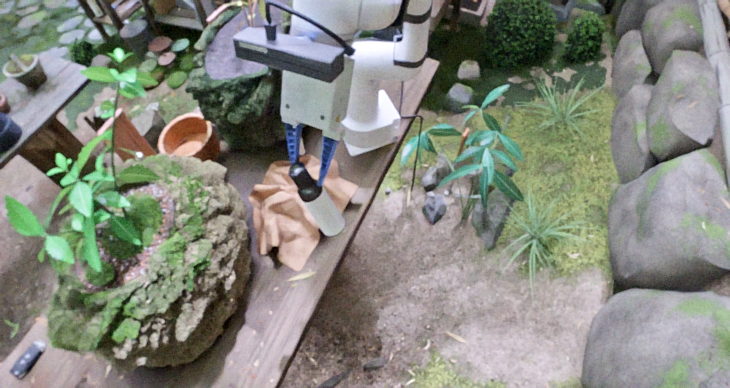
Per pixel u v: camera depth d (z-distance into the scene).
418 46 0.687
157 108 1.986
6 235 1.602
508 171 1.480
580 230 1.181
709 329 0.605
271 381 0.694
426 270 1.419
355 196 0.905
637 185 1.000
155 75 2.109
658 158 1.049
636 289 0.887
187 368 0.702
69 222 0.584
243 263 0.752
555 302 1.078
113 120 0.504
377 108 0.900
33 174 1.796
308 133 1.004
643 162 1.096
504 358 1.055
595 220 1.169
